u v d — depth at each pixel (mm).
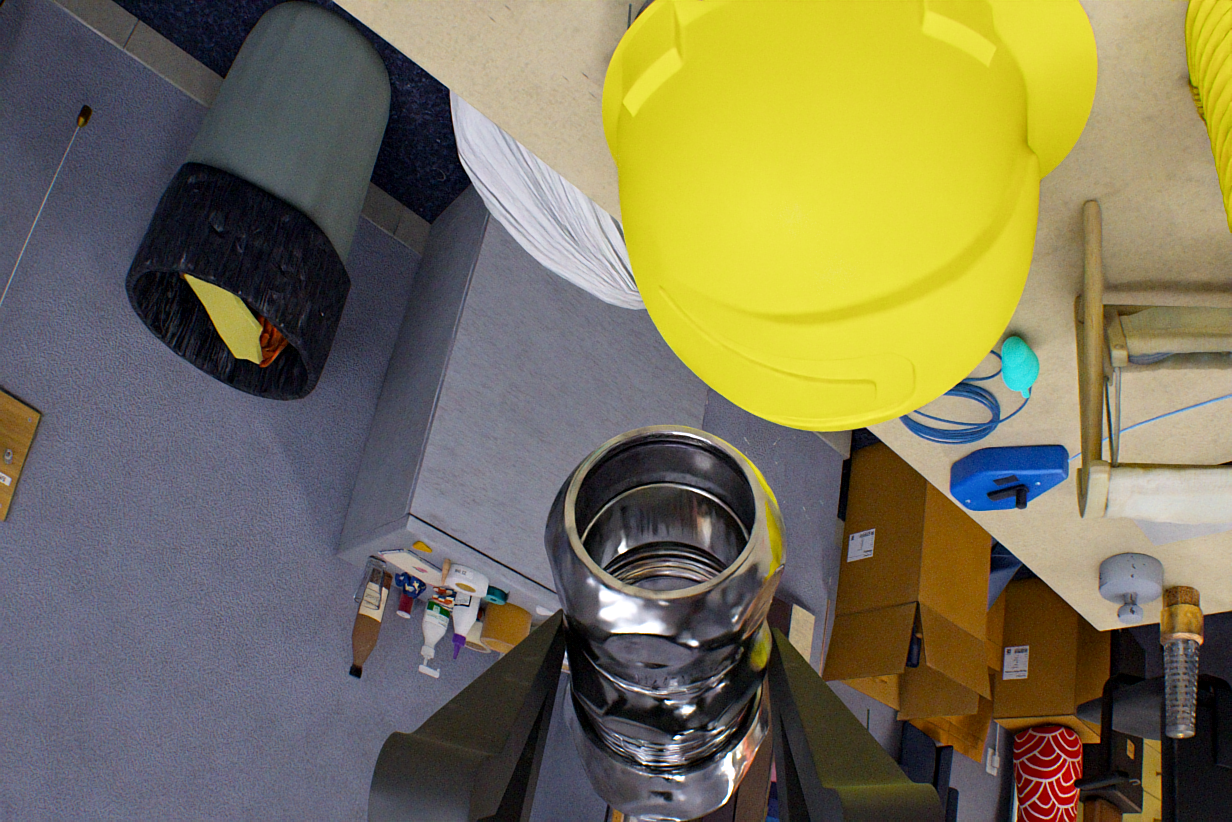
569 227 977
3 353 1653
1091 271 520
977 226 403
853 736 182
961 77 402
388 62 1892
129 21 1915
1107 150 495
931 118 393
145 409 1832
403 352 2133
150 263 1526
